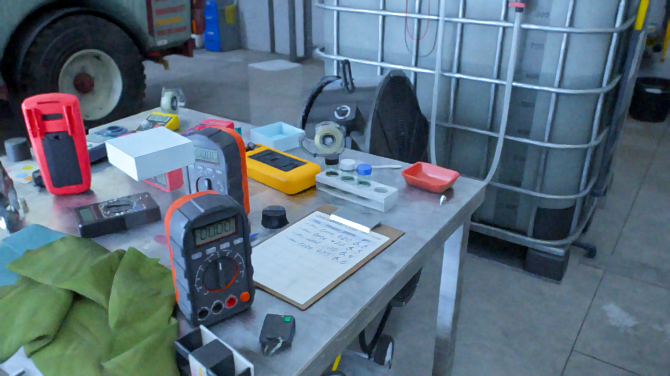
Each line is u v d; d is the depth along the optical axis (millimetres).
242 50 5869
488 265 2242
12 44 2921
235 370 594
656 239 2424
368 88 1545
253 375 574
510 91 1936
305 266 802
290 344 658
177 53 3976
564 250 2080
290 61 5356
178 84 4674
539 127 1971
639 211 2653
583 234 2462
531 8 1842
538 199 2061
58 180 995
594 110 1944
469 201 1005
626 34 1976
